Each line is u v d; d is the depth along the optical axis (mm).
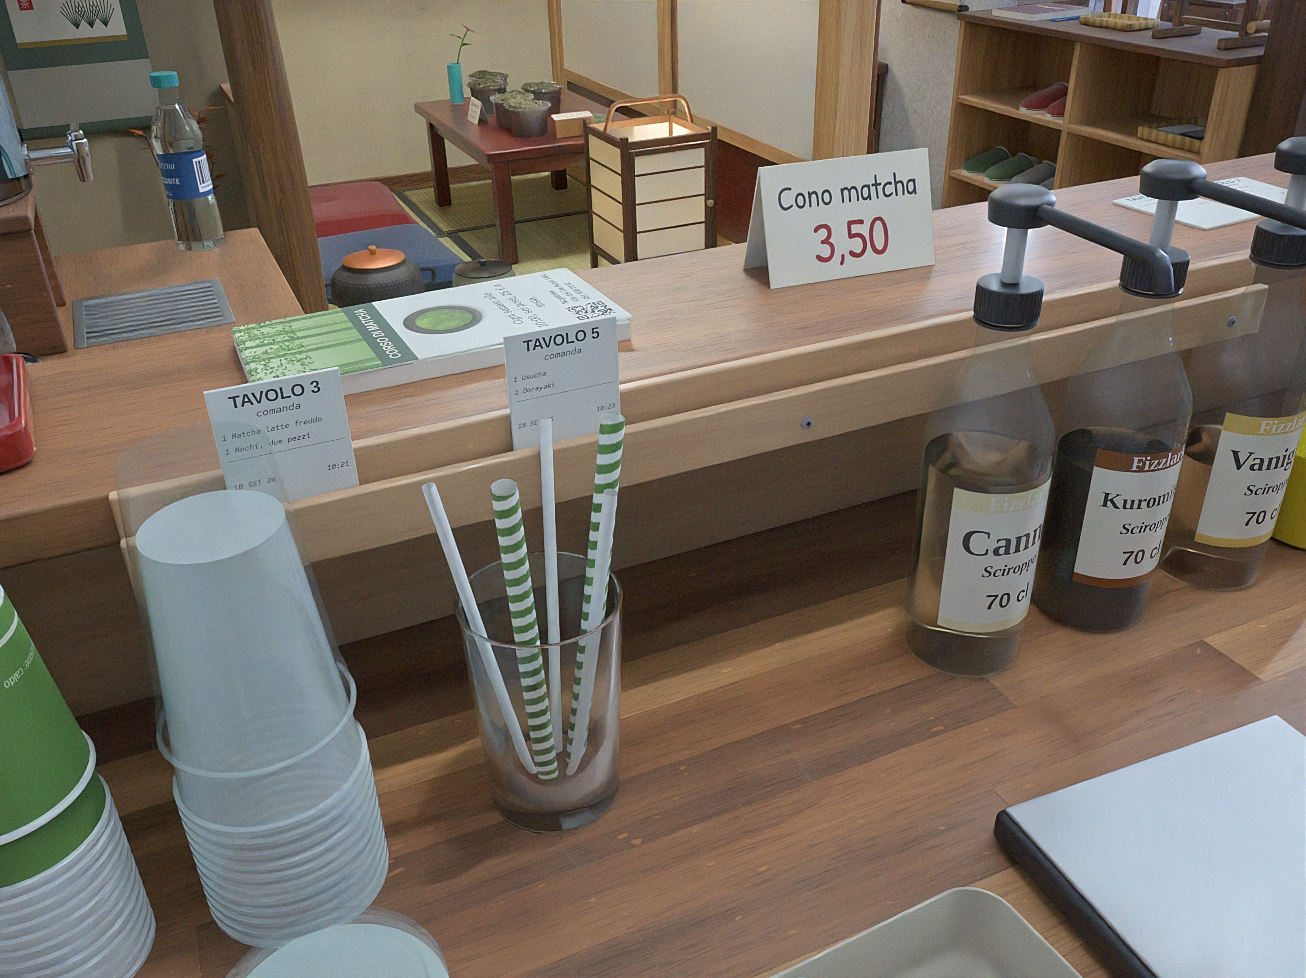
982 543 653
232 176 2290
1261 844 556
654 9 2955
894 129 3681
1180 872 543
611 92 3324
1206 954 503
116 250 1518
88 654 681
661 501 810
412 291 2307
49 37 2043
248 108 1841
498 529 495
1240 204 590
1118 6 6022
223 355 657
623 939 547
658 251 2671
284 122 1875
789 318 685
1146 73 2930
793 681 710
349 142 3539
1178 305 737
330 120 3487
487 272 2517
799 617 768
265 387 518
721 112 2831
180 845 605
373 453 559
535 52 3653
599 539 520
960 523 652
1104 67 2865
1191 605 768
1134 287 650
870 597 786
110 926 518
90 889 501
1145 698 688
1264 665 712
